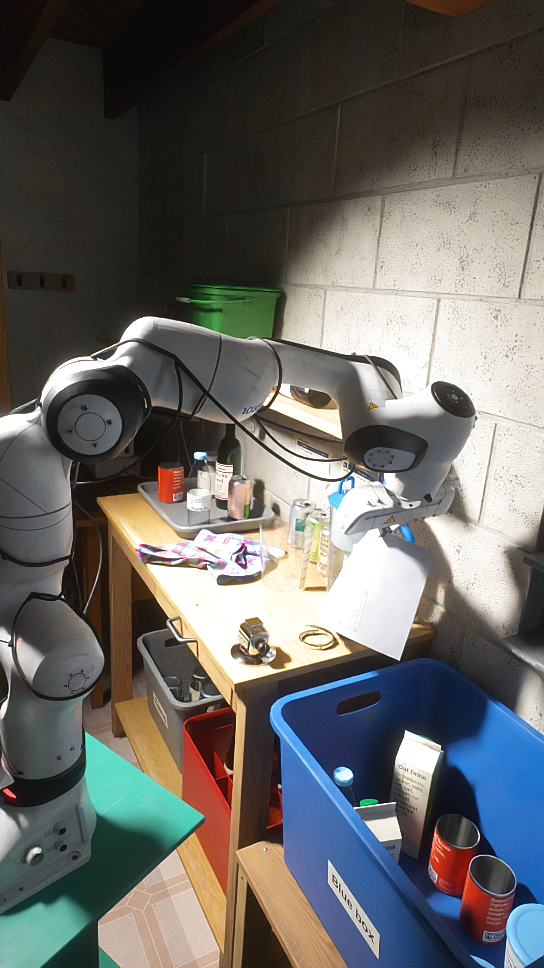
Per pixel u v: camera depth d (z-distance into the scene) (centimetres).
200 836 158.8
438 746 113.6
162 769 183.8
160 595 151.0
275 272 174.7
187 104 218.8
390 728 121.9
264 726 115.2
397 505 99.1
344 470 153.2
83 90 254.2
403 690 121.4
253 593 138.7
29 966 76.6
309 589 142.1
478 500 116.2
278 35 162.4
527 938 92.8
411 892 75.6
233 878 125.0
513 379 106.6
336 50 141.4
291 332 170.0
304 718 111.1
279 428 181.9
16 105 245.3
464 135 111.3
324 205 151.0
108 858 91.3
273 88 167.2
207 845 154.5
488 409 112.0
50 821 87.3
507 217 104.7
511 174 103.8
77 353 283.5
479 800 114.1
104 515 206.9
